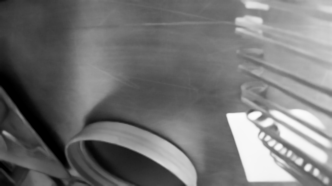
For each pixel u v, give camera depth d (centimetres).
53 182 334.5
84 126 34.9
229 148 28.3
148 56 23.0
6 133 45.9
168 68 23.2
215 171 32.4
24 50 27.9
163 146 29.8
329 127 21.7
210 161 31.2
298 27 16.7
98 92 28.7
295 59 18.5
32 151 48.1
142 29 21.2
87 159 39.0
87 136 29.8
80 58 25.9
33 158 50.7
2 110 36.8
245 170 30.0
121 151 35.1
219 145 28.5
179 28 20.1
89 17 22.0
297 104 21.3
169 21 19.9
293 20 16.5
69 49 25.5
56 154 44.0
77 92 30.0
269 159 27.2
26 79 31.9
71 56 26.1
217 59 20.9
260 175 29.7
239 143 26.9
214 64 21.4
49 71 29.0
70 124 35.8
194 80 23.2
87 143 37.4
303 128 22.6
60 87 30.5
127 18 20.9
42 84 31.4
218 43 19.9
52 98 32.8
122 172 39.9
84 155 38.3
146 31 21.2
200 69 22.2
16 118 40.2
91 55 25.1
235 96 23.0
